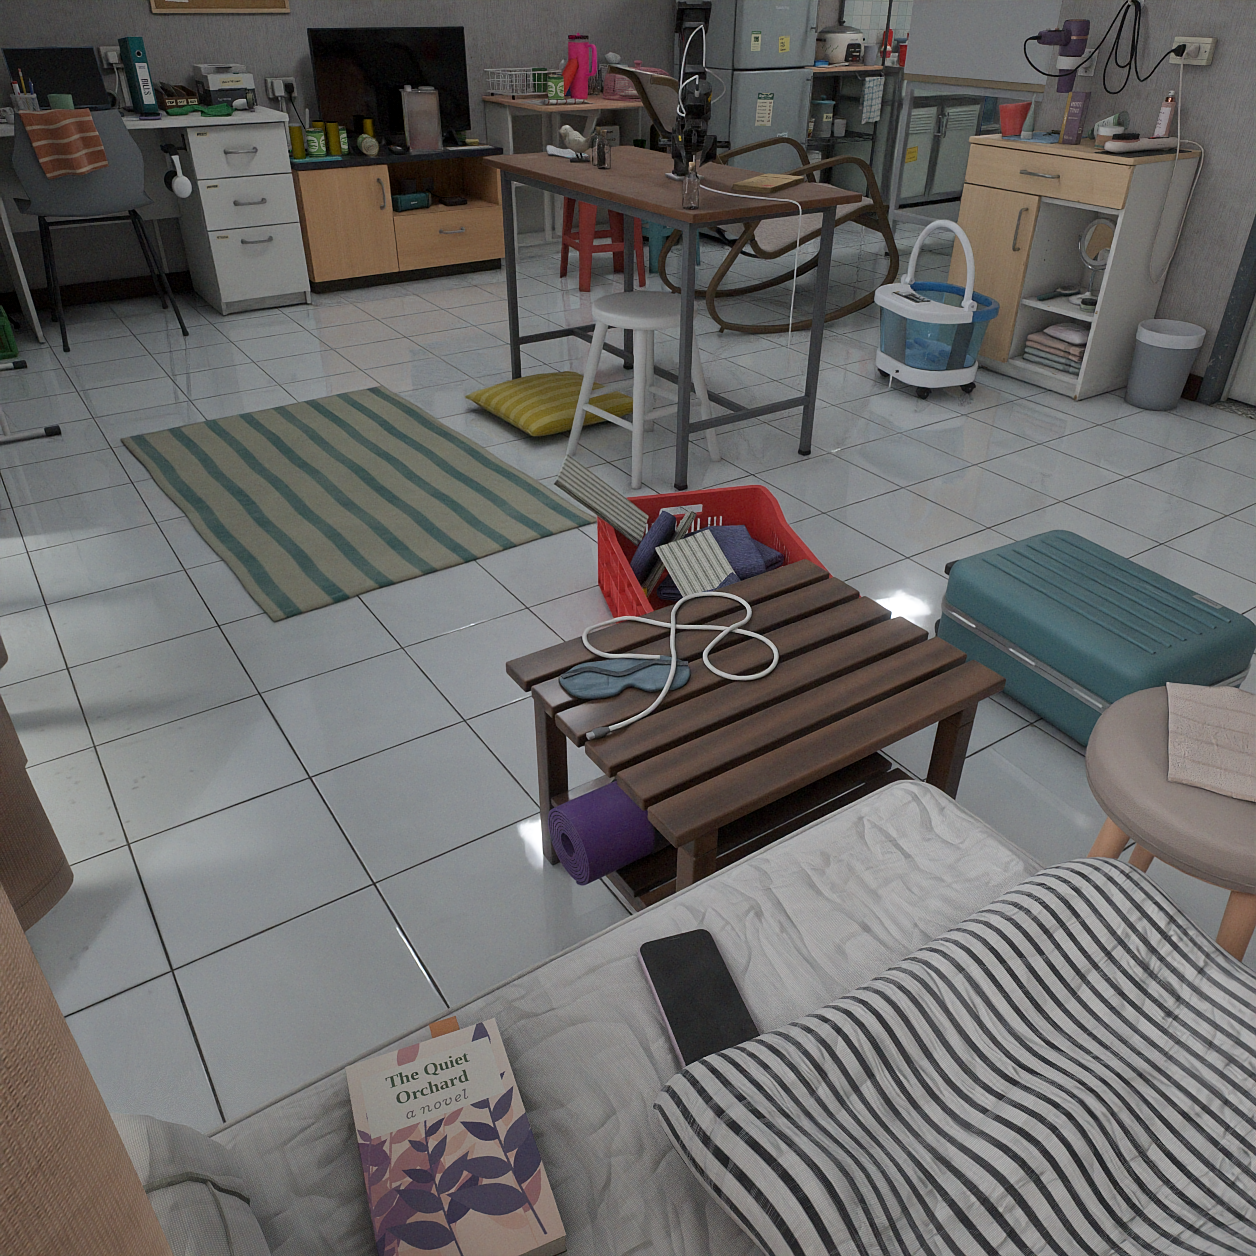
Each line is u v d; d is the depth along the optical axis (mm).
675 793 1208
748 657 1432
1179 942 920
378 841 1651
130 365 3700
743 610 1541
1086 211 3495
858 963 962
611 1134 817
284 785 1764
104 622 2210
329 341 3970
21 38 3897
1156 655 1734
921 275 4969
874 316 4337
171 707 1952
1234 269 3241
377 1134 791
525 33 4943
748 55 5009
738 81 5049
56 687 2005
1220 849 1081
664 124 4087
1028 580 1941
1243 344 3354
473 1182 759
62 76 3875
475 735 1886
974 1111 781
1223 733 1210
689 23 2496
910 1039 828
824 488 2835
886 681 1385
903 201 6128
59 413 3282
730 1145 727
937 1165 740
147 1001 1387
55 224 3746
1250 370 3375
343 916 1517
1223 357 3343
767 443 3113
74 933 1486
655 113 4080
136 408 3326
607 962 958
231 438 3101
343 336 4028
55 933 1486
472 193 5023
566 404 3147
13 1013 304
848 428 3225
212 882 1572
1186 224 3323
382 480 2847
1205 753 1178
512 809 1717
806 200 2533
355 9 4486
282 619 2223
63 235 4260
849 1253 652
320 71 4359
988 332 3642
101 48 4019
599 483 2219
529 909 1531
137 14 4063
